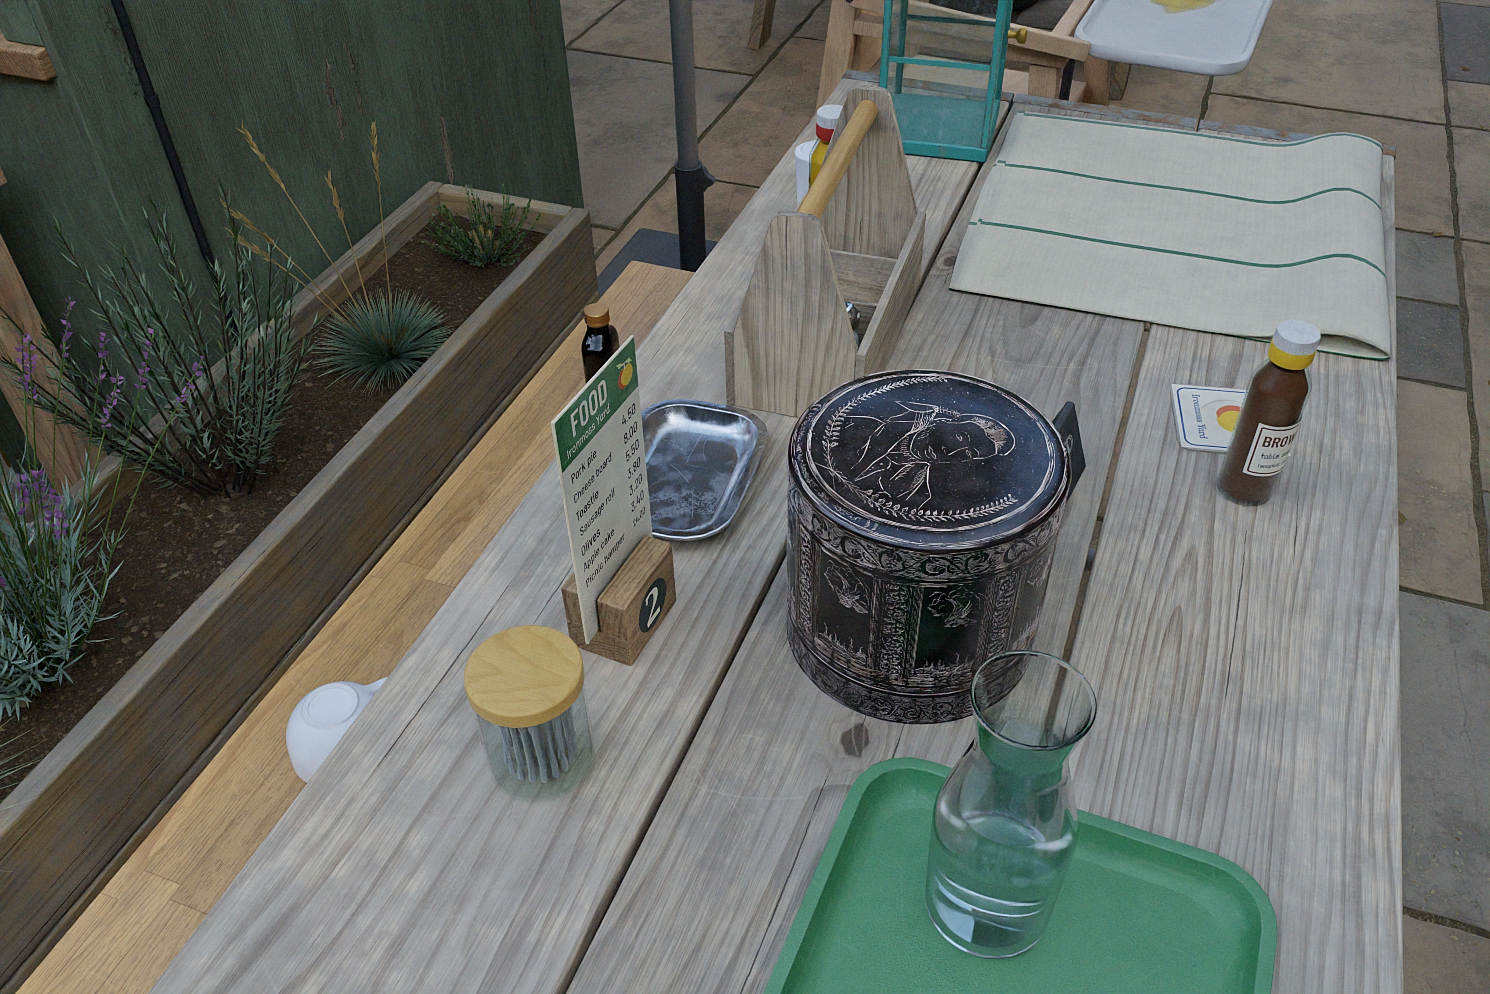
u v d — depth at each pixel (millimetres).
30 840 1172
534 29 2320
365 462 1549
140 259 1556
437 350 1696
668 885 757
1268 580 939
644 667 885
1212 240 1295
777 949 725
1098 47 1627
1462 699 1805
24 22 1361
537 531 991
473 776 818
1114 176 1401
